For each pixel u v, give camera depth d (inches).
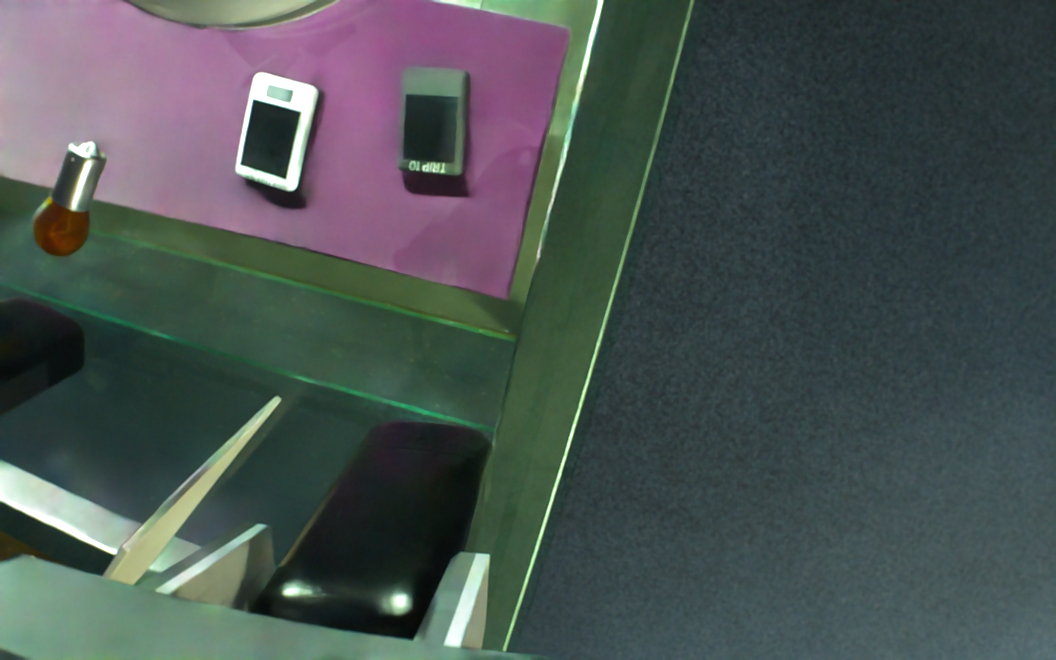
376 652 2.90
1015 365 45.54
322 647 2.88
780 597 55.85
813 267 45.01
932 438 48.64
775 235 44.55
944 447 48.80
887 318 45.62
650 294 47.13
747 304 46.56
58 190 7.37
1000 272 43.15
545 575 57.36
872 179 42.23
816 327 46.55
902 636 56.58
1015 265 42.78
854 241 43.95
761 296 46.23
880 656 57.77
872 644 57.23
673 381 49.32
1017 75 37.89
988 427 47.71
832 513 52.08
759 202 43.87
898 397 47.73
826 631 56.98
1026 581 52.98
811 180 42.86
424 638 3.78
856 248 44.11
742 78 41.04
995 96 38.73
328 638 2.96
